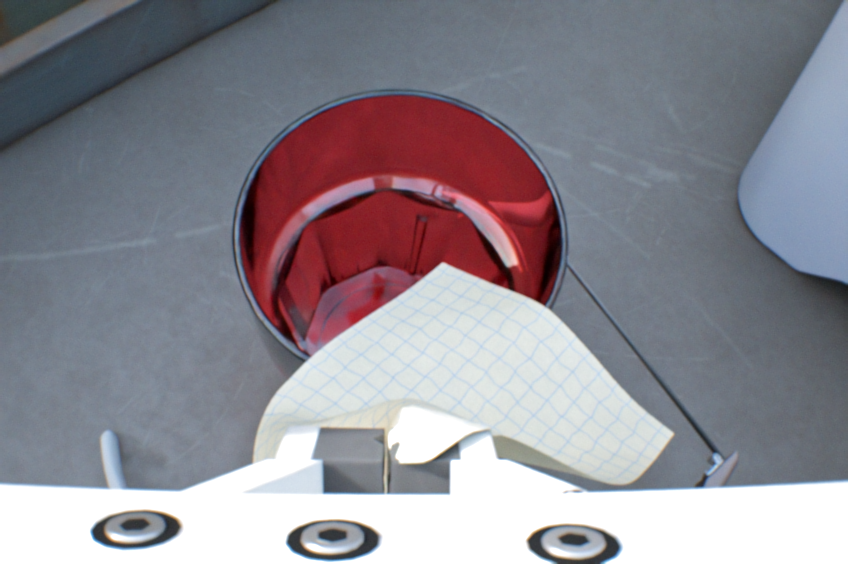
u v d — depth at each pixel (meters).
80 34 0.320
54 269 0.326
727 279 0.340
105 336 0.318
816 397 0.325
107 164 0.343
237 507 0.089
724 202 0.353
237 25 0.371
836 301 0.340
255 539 0.083
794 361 0.329
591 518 0.087
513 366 0.222
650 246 0.344
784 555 0.078
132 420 0.307
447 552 0.081
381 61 0.368
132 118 0.351
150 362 0.315
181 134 0.350
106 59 0.340
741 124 0.367
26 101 0.330
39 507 0.087
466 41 0.374
